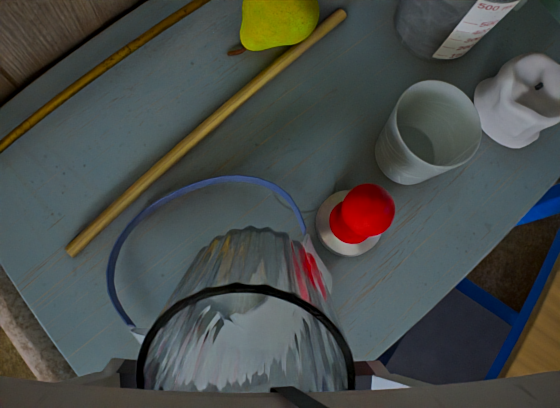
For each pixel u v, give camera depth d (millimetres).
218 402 111
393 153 439
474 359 994
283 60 440
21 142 423
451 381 982
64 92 415
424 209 430
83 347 390
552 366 427
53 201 414
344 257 418
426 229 427
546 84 389
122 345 393
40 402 102
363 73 453
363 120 444
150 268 407
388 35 464
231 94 442
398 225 426
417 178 436
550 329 435
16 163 419
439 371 986
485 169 441
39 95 433
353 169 434
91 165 422
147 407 106
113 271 387
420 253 422
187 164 427
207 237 415
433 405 108
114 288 381
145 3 457
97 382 139
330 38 459
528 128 394
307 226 421
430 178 436
